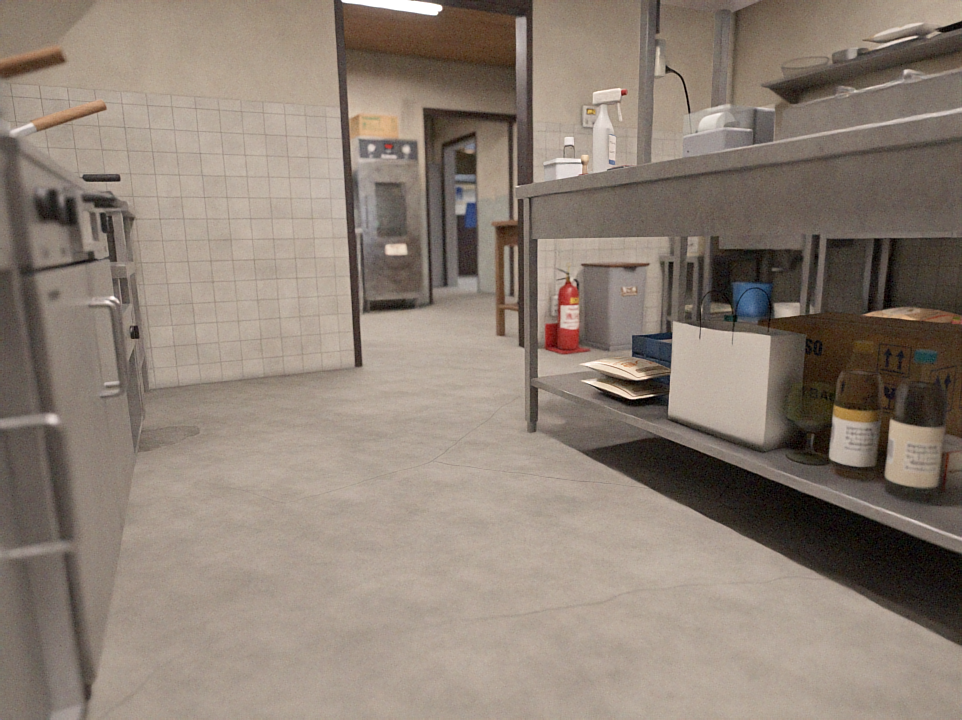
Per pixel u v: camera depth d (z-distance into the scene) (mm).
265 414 2520
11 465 683
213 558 1372
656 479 1769
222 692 961
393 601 1195
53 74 2652
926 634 1066
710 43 4132
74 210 877
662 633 1083
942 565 1285
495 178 7477
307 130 3125
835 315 1668
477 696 942
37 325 707
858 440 1200
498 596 1205
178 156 2898
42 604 717
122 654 1055
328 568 1320
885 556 1325
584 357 3588
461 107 6562
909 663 996
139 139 2821
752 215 1282
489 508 1599
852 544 1379
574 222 1850
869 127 1023
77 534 672
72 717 729
